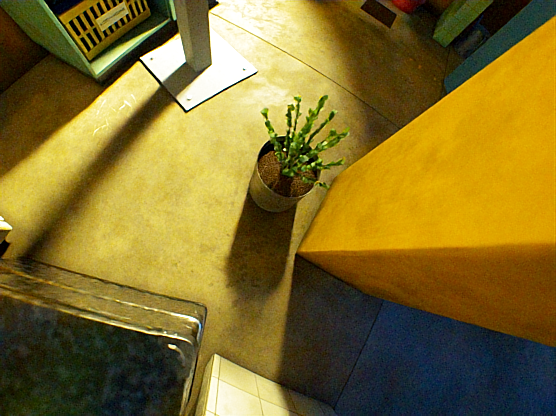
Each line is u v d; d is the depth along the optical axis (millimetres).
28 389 309
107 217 725
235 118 929
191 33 733
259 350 731
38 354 329
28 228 647
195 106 899
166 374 375
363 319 838
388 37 1367
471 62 1150
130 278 696
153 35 908
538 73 202
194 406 611
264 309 771
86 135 772
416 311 898
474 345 926
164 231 761
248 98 969
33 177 689
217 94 941
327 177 955
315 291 826
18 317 335
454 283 277
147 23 841
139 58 904
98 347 359
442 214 256
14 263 539
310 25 1205
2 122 701
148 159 808
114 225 725
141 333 385
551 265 137
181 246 763
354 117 1078
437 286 327
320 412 639
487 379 896
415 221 302
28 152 703
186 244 768
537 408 924
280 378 719
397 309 880
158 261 732
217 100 933
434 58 1449
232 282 772
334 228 606
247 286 779
